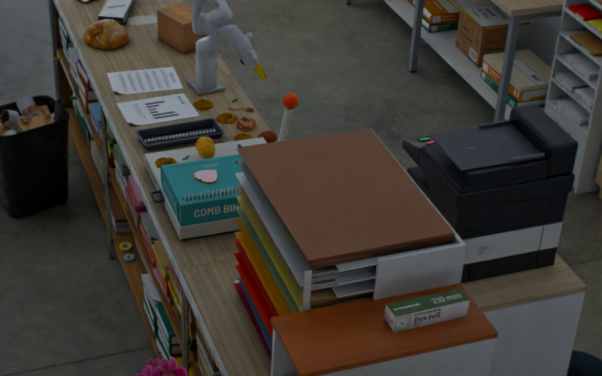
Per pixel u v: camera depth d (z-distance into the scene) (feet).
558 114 20.182
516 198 12.220
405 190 10.869
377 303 10.194
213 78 16.284
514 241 12.576
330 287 10.298
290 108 12.834
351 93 22.811
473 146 12.288
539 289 12.632
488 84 21.787
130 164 14.613
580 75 19.355
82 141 20.120
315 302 10.155
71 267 17.585
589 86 19.825
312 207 10.549
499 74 21.364
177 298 13.900
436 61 24.206
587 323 17.033
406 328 9.887
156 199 13.952
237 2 26.292
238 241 12.059
